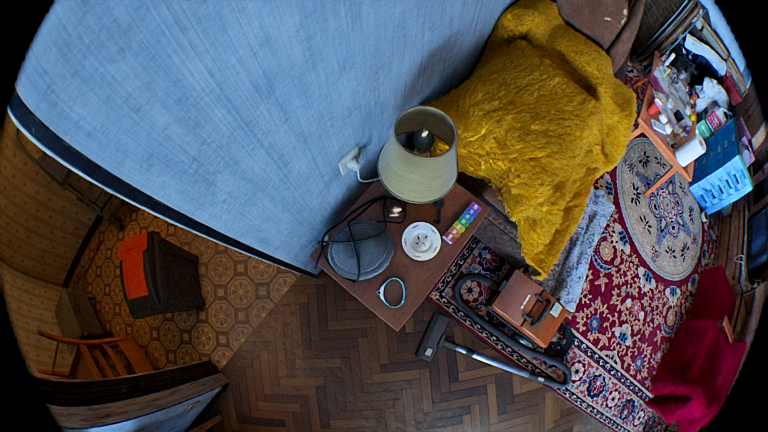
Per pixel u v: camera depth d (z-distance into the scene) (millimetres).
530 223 1134
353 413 1364
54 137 178
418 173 773
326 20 460
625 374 1342
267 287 1578
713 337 934
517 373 1378
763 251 725
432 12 725
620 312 1479
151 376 909
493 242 1498
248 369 1430
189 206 475
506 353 1446
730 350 746
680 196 1723
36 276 1100
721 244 1522
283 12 376
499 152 985
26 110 111
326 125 705
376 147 1079
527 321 1291
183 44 281
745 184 1025
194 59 311
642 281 1531
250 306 1543
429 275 1024
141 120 295
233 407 1352
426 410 1366
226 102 410
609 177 1769
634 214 1681
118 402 603
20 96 86
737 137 1045
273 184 677
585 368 1386
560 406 1327
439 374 1429
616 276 1553
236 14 315
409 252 1032
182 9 245
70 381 436
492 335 1481
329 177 914
